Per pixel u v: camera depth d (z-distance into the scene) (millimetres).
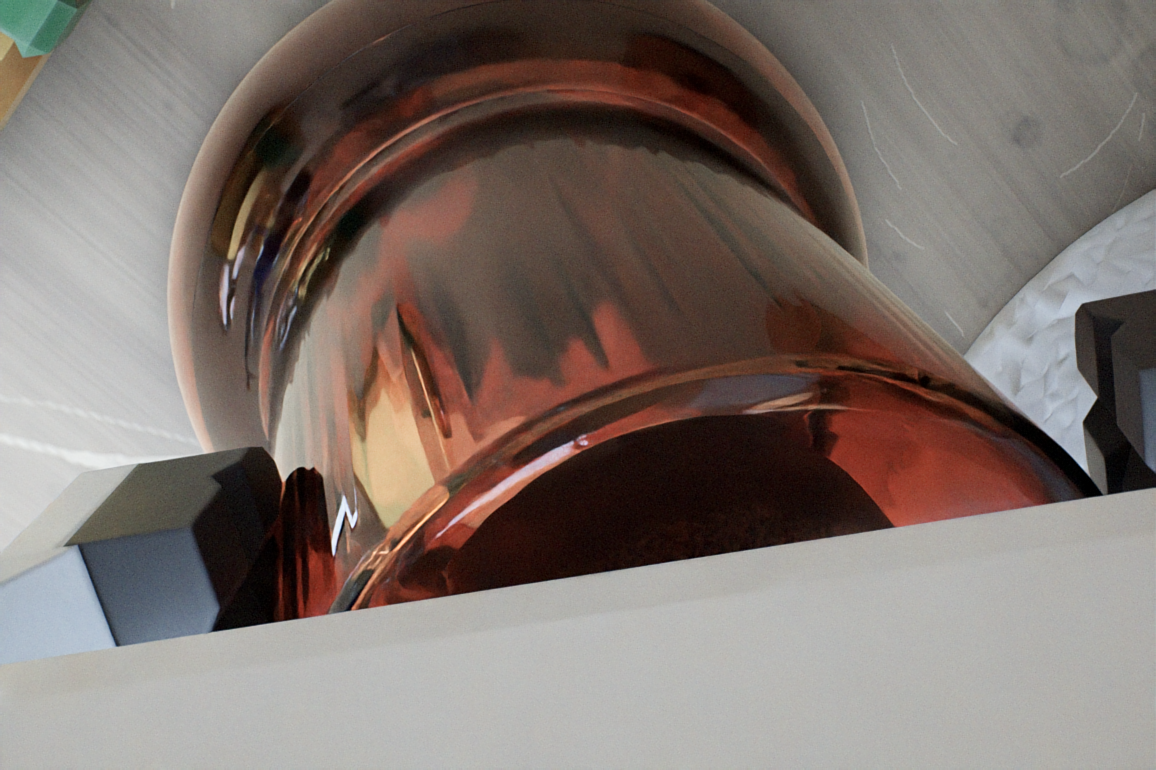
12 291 178
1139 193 205
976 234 202
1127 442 98
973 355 207
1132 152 203
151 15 170
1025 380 194
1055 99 197
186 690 54
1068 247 206
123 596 97
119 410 187
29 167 173
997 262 205
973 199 200
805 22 186
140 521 97
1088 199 204
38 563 93
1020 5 191
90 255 179
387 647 54
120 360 185
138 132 174
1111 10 194
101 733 53
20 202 175
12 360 182
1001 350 202
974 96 195
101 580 97
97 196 176
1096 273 197
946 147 197
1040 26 193
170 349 185
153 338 184
